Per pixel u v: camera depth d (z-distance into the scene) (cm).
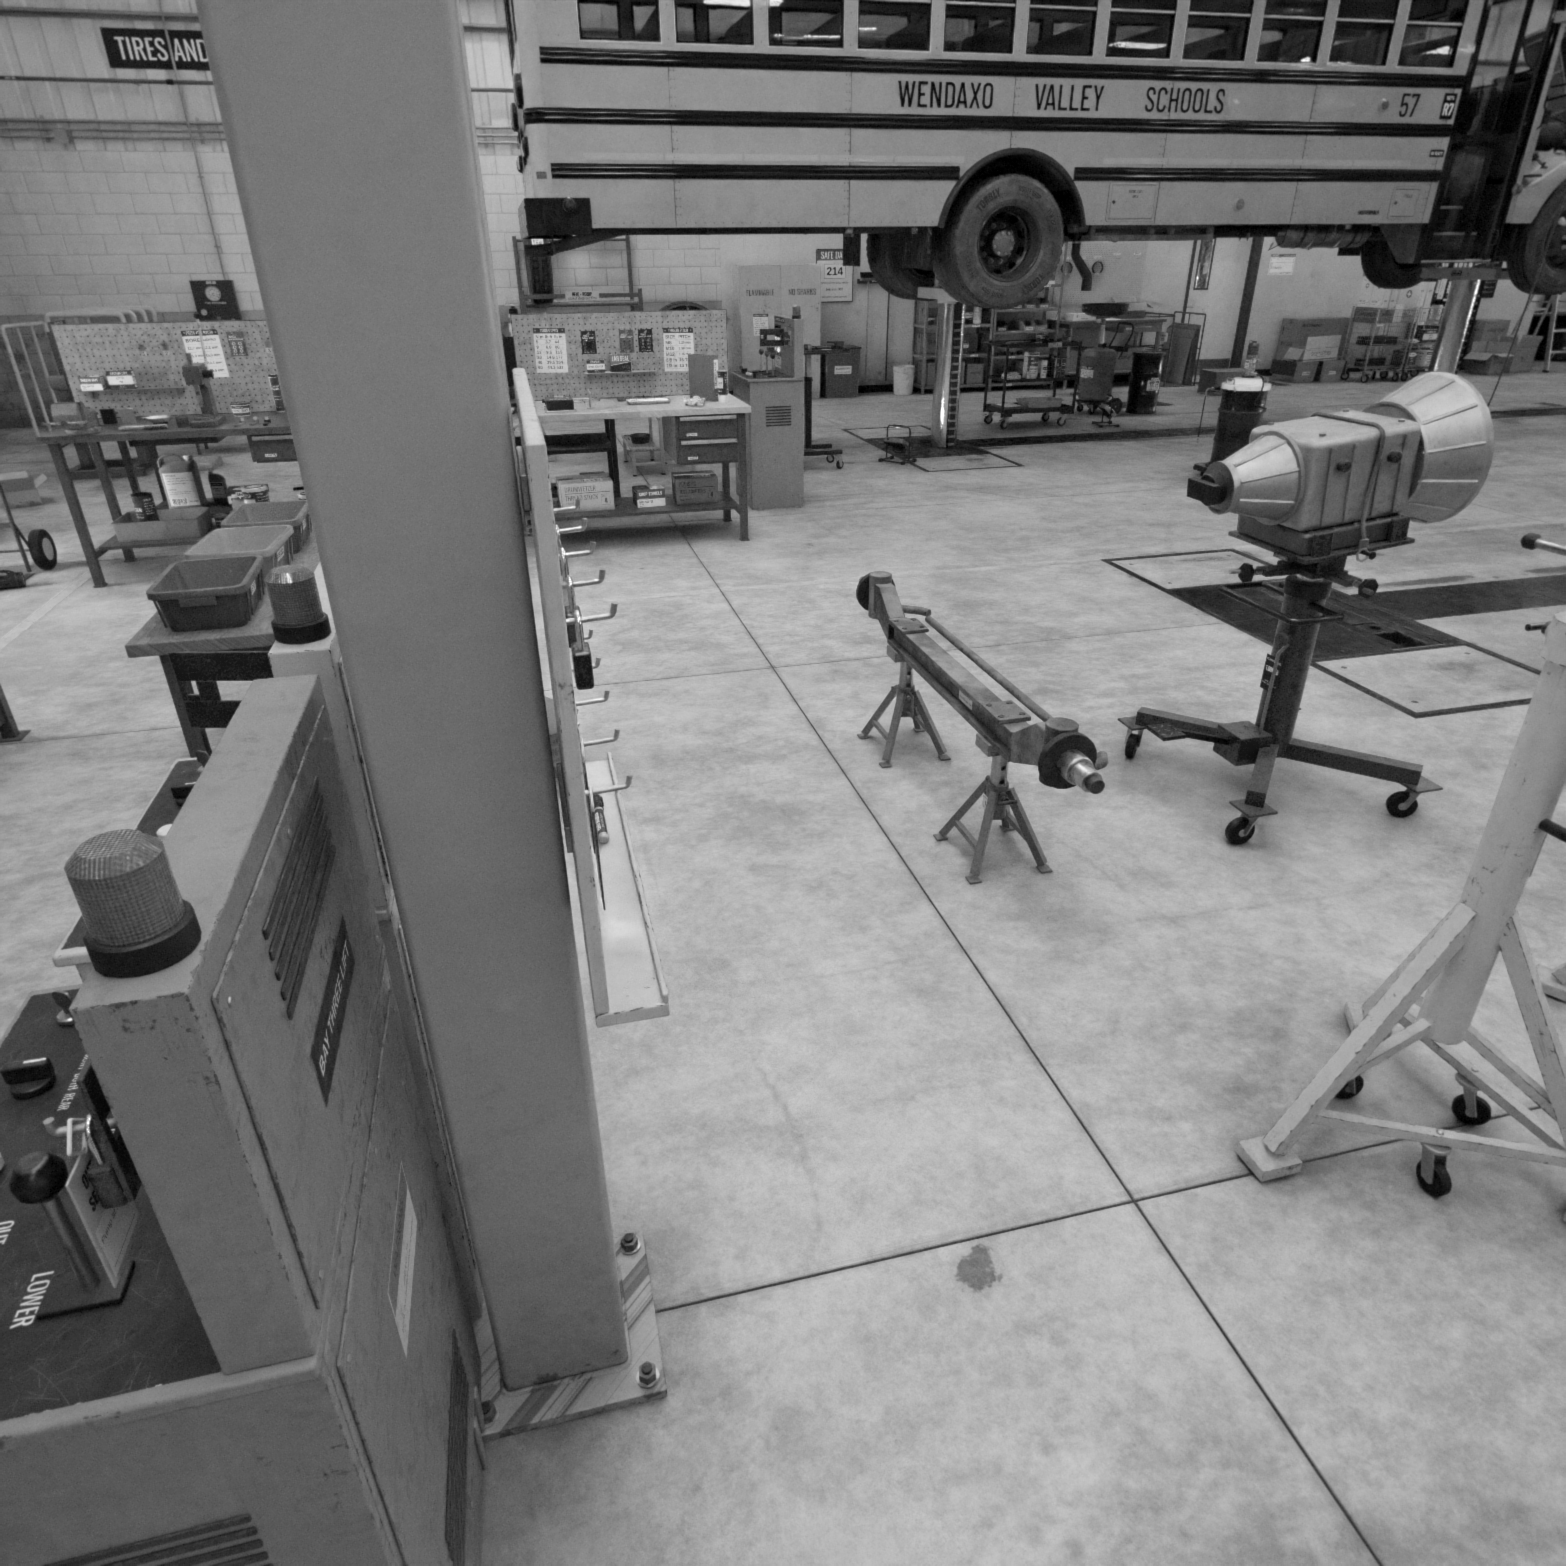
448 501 111.1
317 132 94.0
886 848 347.5
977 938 301.7
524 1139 154.6
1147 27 1334.4
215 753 103.6
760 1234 211.6
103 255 1175.9
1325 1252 206.6
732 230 901.8
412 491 109.8
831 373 1389.0
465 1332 168.9
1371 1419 177.2
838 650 519.9
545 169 766.8
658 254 1314.1
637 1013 120.1
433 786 125.5
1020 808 330.0
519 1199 159.8
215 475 745.2
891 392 1457.0
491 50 1178.0
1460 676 480.8
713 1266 205.0
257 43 90.2
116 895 68.9
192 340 642.6
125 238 1173.7
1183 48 836.7
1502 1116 239.3
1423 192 940.8
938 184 837.4
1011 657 508.7
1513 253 1017.6
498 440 109.6
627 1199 219.7
